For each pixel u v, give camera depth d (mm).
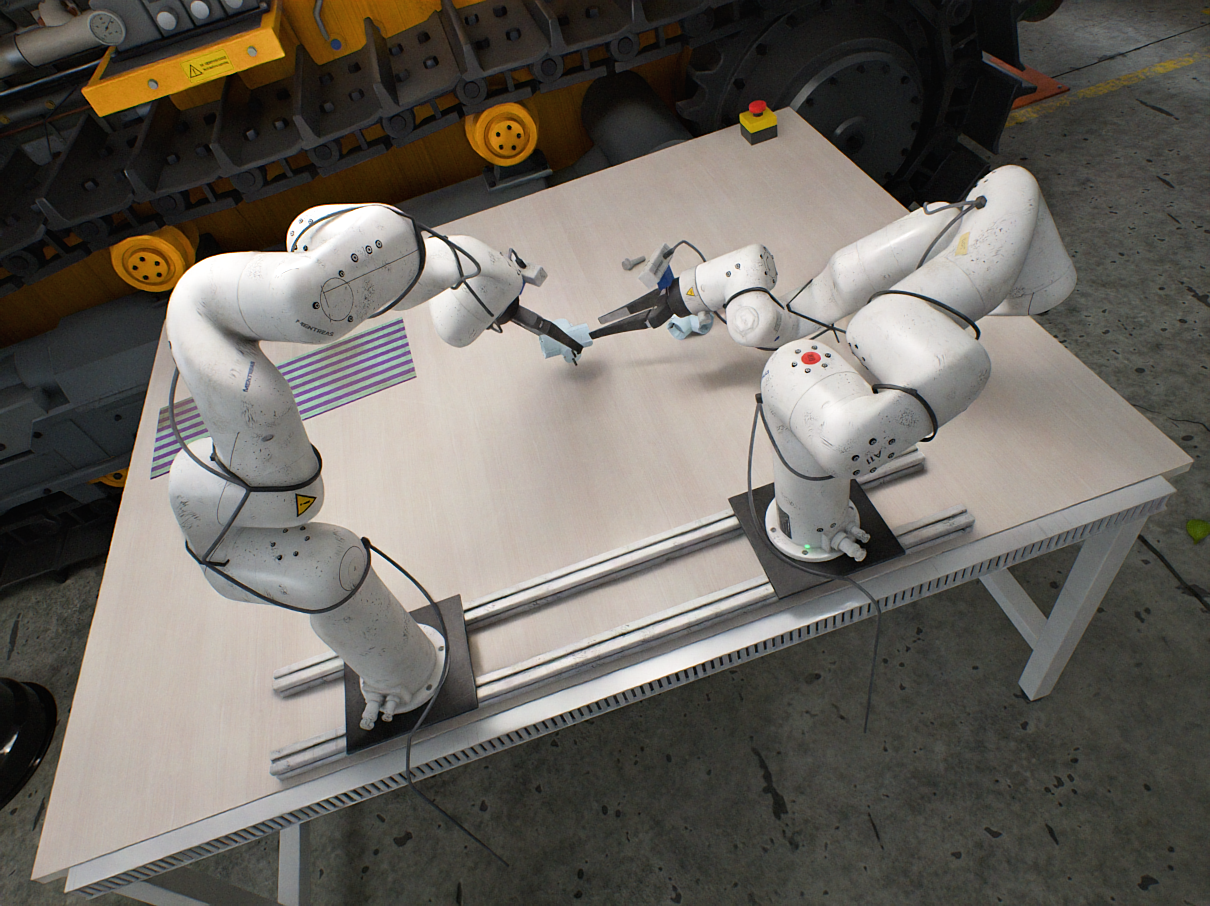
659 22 1770
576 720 1017
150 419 1602
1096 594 1297
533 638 1064
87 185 1815
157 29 1662
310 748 997
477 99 1906
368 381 1526
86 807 1037
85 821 1023
